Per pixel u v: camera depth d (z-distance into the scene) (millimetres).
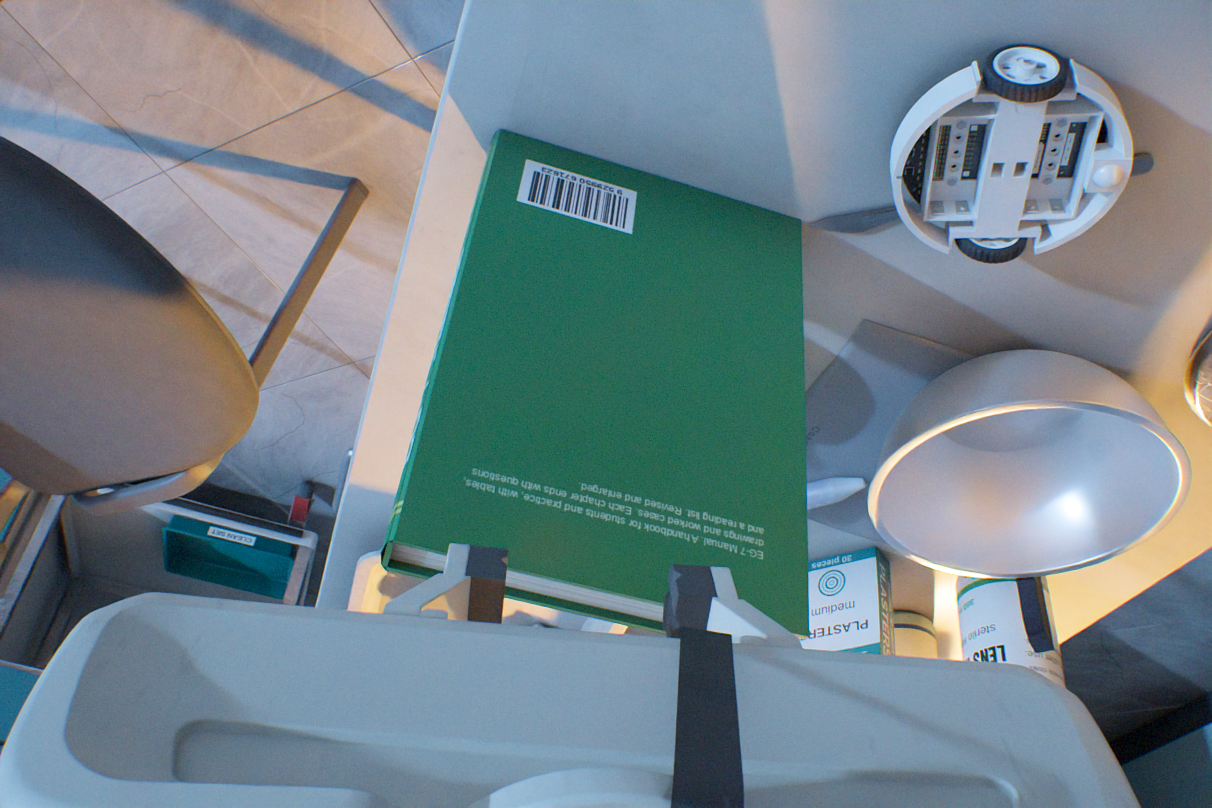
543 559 357
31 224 1005
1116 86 431
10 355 1135
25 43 1380
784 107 457
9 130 1501
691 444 404
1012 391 501
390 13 1298
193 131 1472
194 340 1136
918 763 188
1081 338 547
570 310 426
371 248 1618
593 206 466
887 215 493
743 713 195
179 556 2183
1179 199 471
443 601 236
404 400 646
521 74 457
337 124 1440
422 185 512
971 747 193
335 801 148
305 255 1644
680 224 476
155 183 1557
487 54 451
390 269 1650
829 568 729
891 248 513
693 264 463
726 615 245
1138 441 562
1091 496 597
